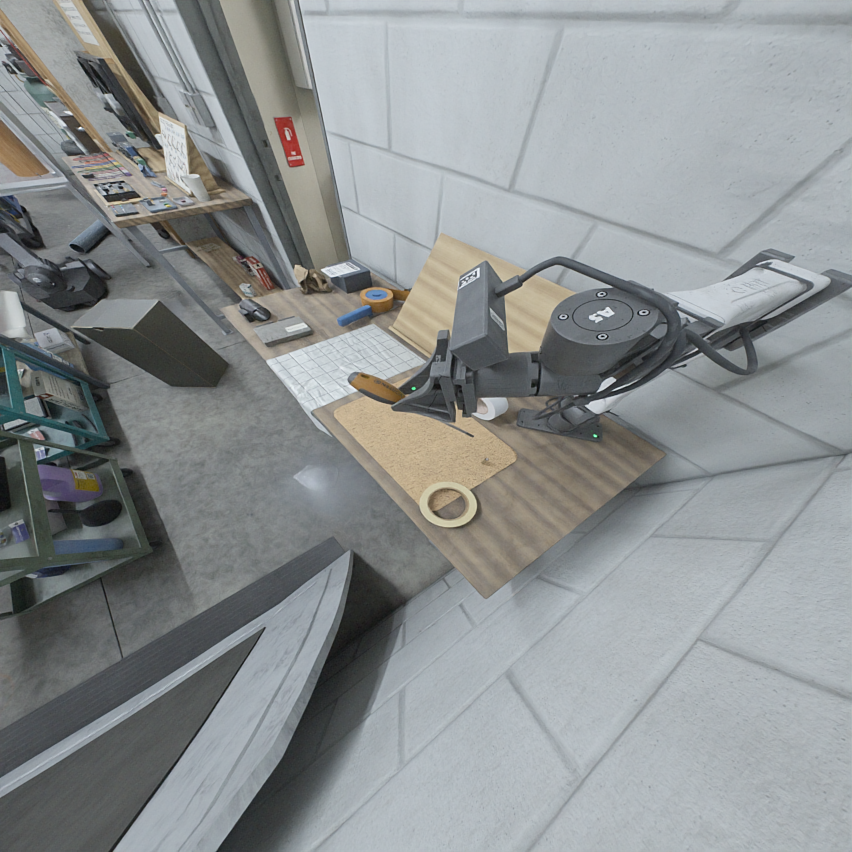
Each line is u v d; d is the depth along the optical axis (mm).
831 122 272
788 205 320
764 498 441
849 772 166
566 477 597
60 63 1620
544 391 244
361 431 652
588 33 343
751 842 163
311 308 930
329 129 768
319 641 603
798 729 193
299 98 1423
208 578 1184
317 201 1851
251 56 1242
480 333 154
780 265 274
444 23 439
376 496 1399
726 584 335
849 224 300
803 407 425
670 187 377
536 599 560
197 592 1155
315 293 981
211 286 2461
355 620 1109
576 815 219
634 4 307
